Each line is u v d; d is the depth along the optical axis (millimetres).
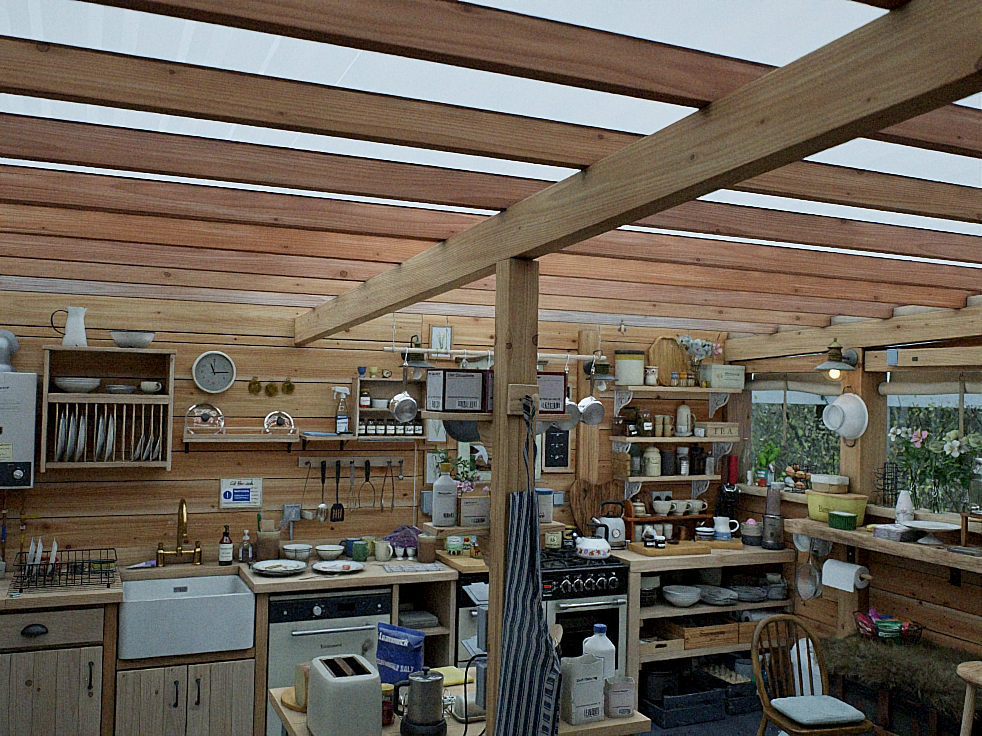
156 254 3385
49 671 3898
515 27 1514
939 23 1226
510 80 1904
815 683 4905
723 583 5853
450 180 2422
